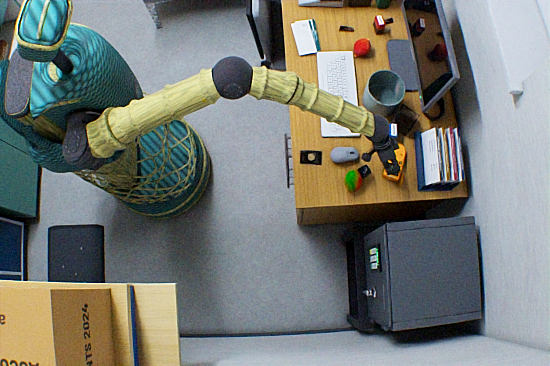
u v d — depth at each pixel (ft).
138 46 8.733
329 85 5.675
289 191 7.953
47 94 3.789
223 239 7.835
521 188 3.989
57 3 3.130
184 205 7.593
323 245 7.729
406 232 4.918
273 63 6.874
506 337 4.254
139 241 7.897
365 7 5.976
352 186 5.241
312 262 7.679
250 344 6.250
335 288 7.565
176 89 3.763
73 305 2.230
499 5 3.976
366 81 5.733
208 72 3.700
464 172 5.421
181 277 7.731
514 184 4.142
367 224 7.764
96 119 4.070
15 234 7.466
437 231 4.900
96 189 8.141
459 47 5.269
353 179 5.189
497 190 4.567
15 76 3.965
